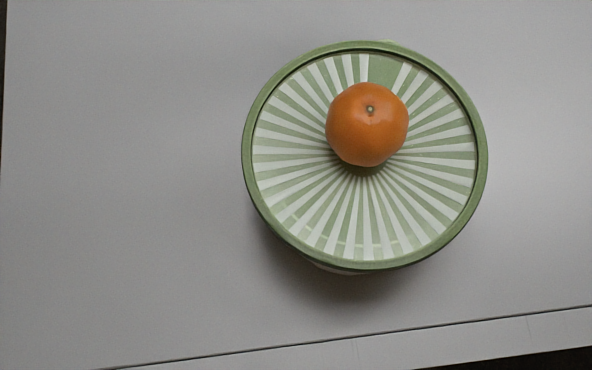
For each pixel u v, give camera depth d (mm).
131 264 471
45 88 522
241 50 533
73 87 522
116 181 494
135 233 479
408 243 402
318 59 446
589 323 458
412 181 419
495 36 536
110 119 512
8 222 483
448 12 544
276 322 456
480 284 465
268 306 460
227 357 451
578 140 503
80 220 483
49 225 482
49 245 477
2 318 458
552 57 529
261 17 544
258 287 465
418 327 455
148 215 484
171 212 485
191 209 486
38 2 550
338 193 417
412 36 536
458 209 410
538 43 533
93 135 507
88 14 546
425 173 420
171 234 479
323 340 453
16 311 460
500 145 502
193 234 479
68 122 511
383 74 445
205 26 541
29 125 510
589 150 500
